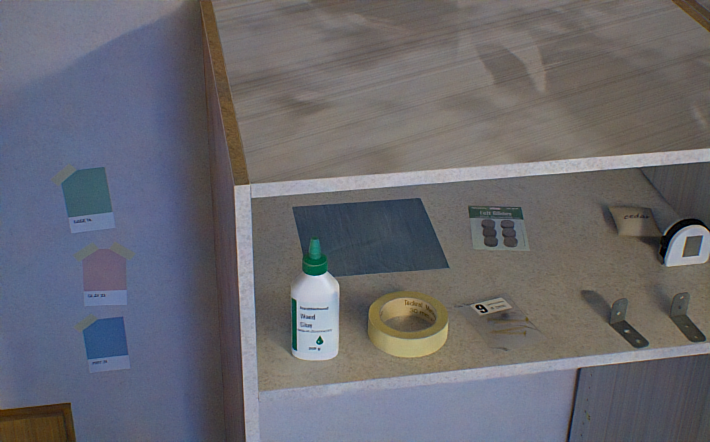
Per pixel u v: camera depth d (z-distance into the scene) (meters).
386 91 1.414
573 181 1.835
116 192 1.850
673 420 1.830
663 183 1.794
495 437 2.319
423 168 1.242
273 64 1.482
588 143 1.300
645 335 1.480
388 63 1.490
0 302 1.922
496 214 1.740
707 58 1.522
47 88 1.731
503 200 1.779
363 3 1.682
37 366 2.008
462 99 1.398
